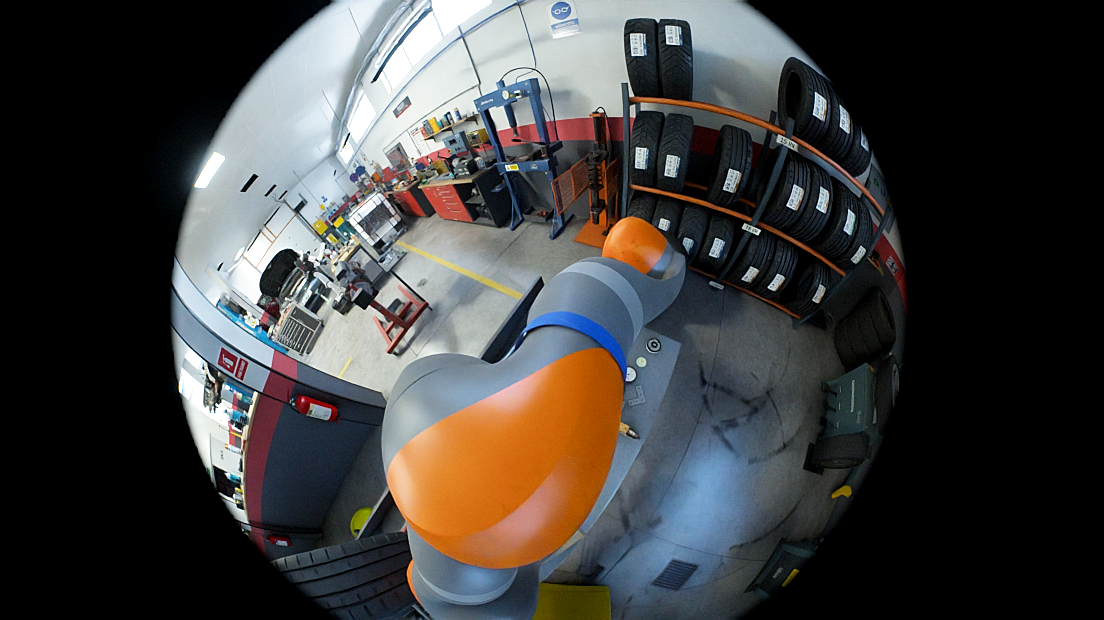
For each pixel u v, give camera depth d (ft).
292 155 7.402
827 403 1.671
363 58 3.643
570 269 0.743
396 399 0.365
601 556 2.404
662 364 2.036
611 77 3.317
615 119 4.394
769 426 2.686
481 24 2.606
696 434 3.391
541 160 5.922
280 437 2.231
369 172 17.300
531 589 0.506
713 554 1.501
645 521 2.666
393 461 0.248
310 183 17.145
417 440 0.262
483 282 7.707
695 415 3.627
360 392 4.929
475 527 0.167
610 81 3.437
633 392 1.970
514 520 0.179
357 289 4.945
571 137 5.671
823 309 3.138
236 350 1.235
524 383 0.341
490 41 3.239
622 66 2.891
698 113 2.895
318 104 4.621
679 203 4.385
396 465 0.240
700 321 4.782
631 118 4.115
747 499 1.987
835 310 2.656
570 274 0.692
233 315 5.155
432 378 0.394
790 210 1.947
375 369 6.722
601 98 4.019
